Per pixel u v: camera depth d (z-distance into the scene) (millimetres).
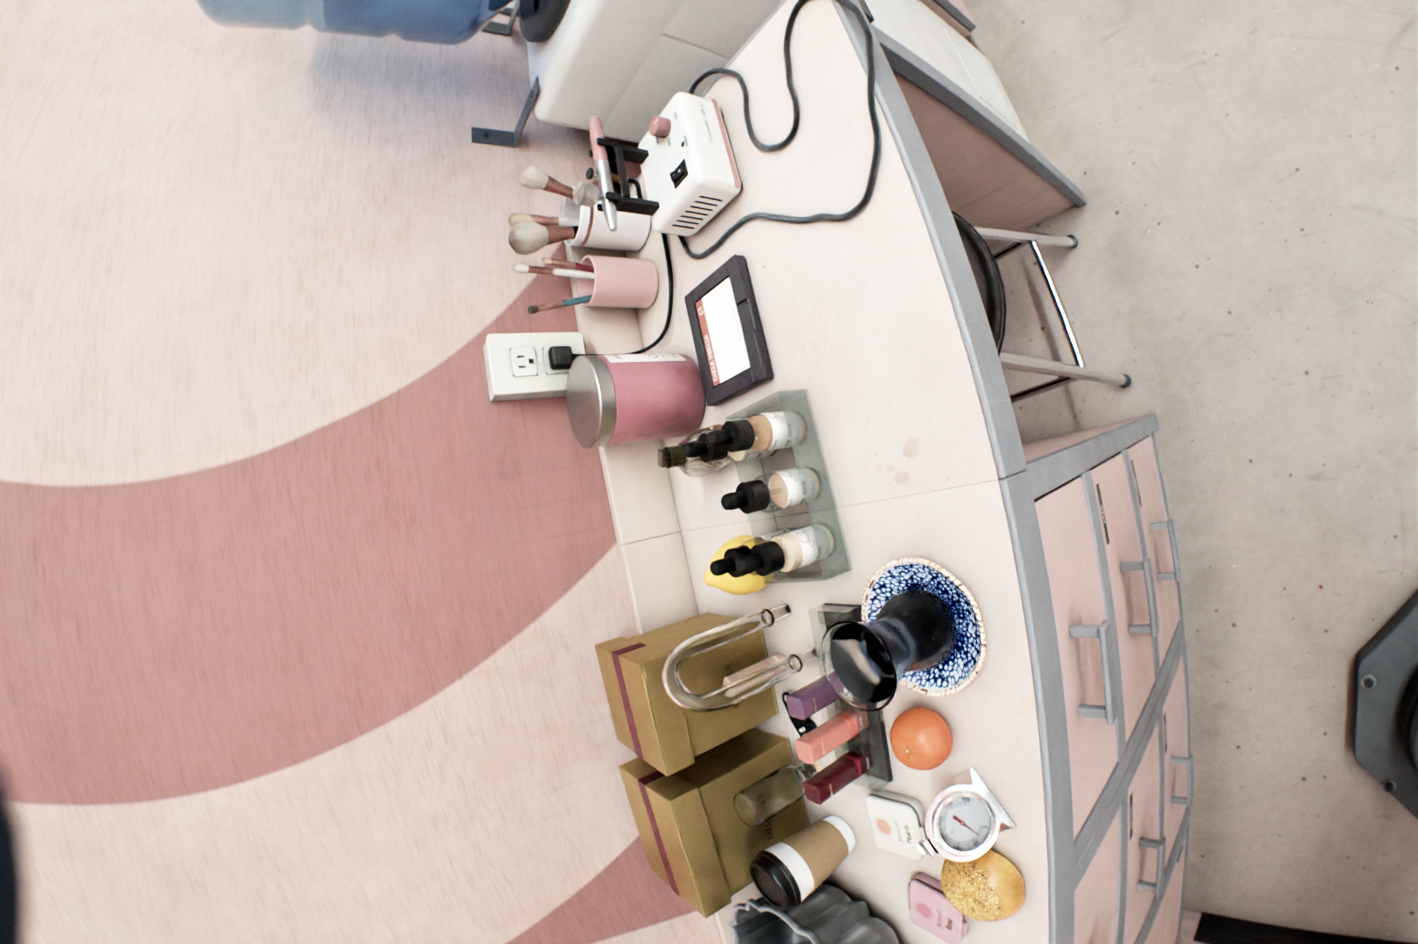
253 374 425
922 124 590
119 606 310
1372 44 376
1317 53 453
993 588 331
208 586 367
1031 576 317
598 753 557
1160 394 807
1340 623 555
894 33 606
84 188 317
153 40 358
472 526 535
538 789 507
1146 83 704
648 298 638
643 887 541
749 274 498
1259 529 676
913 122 365
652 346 634
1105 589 468
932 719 358
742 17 494
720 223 524
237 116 429
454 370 554
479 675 504
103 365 330
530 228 546
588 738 555
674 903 556
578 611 584
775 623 531
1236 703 700
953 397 342
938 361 348
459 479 536
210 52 406
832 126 388
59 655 264
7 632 234
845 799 470
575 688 561
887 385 386
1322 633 580
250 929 297
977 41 952
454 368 555
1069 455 459
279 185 457
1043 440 972
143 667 313
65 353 305
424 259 552
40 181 284
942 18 831
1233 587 715
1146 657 551
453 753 468
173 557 351
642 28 485
